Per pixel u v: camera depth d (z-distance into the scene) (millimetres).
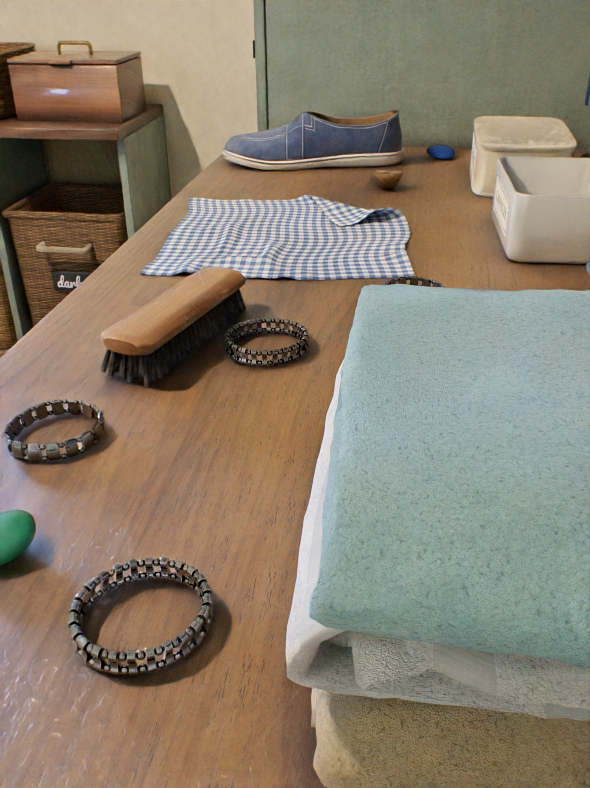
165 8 2195
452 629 260
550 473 286
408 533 270
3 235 2255
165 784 327
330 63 1312
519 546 267
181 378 634
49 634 399
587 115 1283
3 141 2218
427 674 298
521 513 274
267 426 569
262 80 1347
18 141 2298
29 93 2080
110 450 544
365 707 317
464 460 295
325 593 269
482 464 292
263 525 472
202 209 1036
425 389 346
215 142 2355
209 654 386
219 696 365
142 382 629
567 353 381
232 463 529
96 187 2449
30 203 2345
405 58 1288
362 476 287
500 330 405
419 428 314
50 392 617
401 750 306
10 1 2258
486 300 434
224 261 860
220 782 327
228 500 494
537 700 287
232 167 1236
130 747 342
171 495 499
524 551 266
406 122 1337
